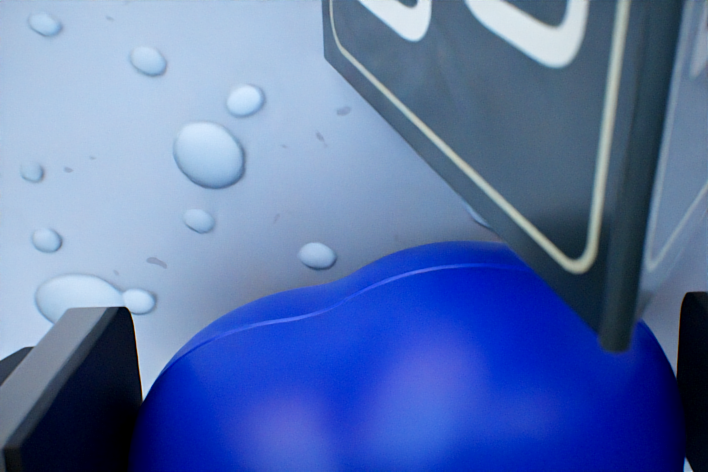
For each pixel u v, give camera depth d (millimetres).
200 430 109
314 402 106
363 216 134
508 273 108
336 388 105
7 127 131
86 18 122
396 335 104
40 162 134
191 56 124
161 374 122
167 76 125
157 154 132
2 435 93
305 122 127
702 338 116
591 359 104
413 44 93
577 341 104
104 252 141
